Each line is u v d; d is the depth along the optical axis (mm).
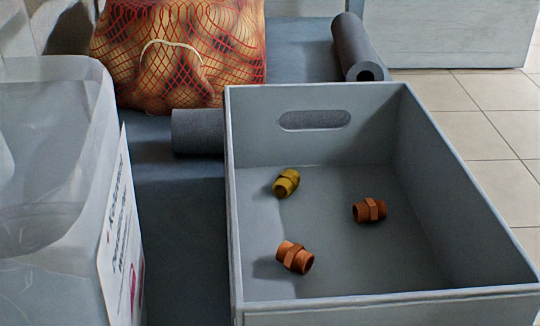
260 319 324
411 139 569
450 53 1390
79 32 956
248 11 774
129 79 735
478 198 422
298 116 653
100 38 726
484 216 413
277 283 478
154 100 721
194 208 585
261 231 536
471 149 1094
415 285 477
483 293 333
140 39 703
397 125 612
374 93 589
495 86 1344
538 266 814
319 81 855
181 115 649
